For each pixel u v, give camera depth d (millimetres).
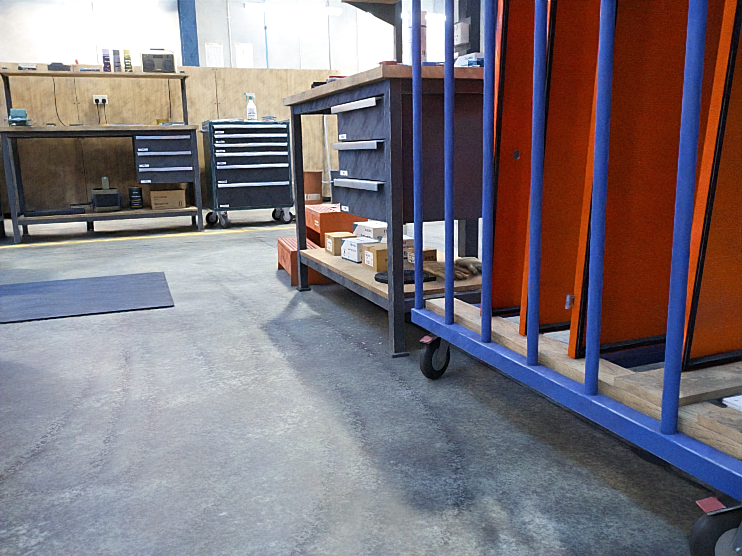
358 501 1233
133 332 2454
